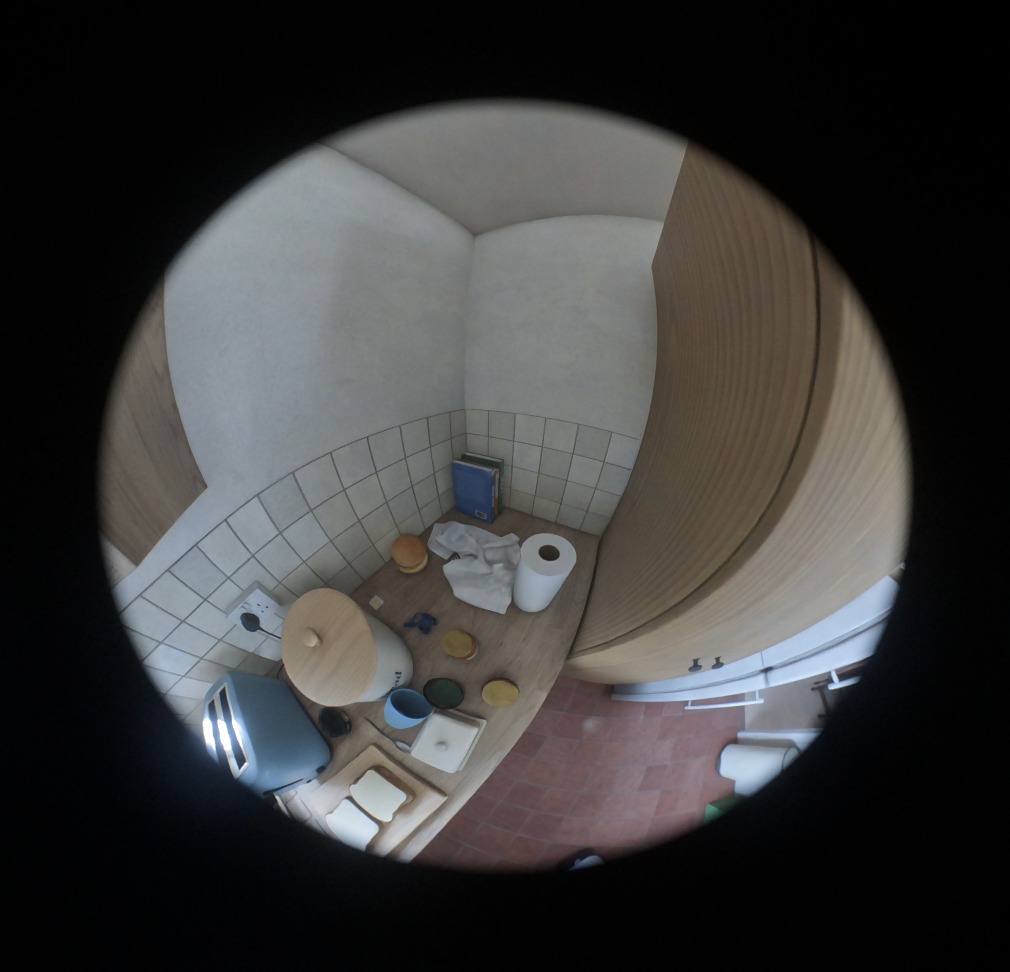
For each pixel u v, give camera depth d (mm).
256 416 97
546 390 512
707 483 123
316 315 105
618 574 326
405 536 513
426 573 504
